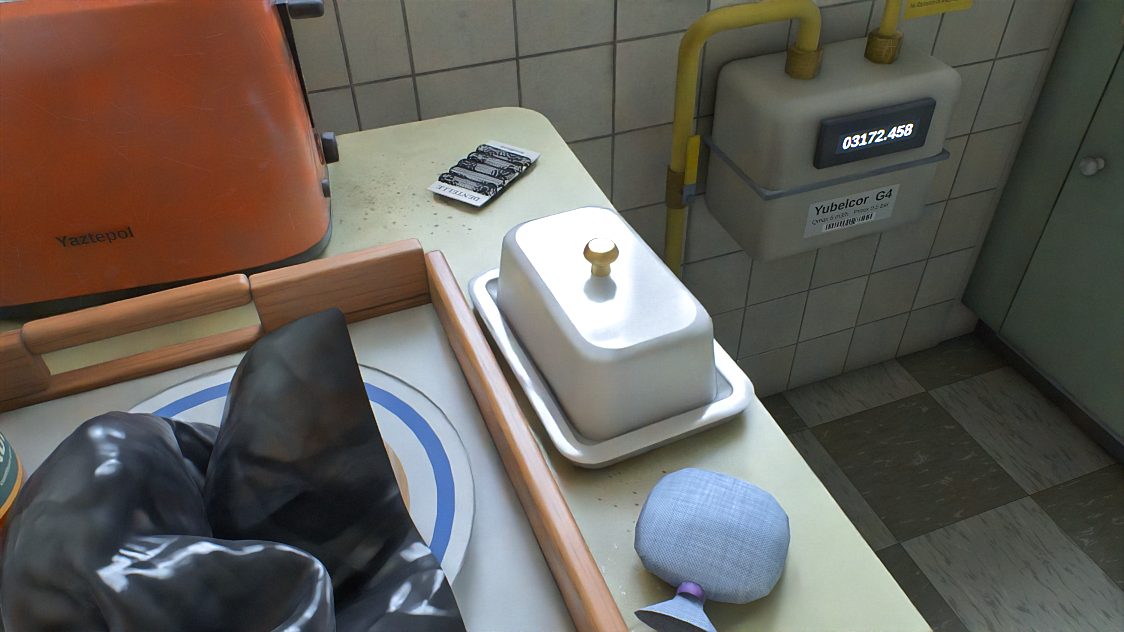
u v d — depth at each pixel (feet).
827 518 1.336
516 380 1.588
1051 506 4.262
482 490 1.267
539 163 2.221
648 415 1.442
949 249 4.631
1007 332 4.713
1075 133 3.998
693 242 3.904
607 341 1.374
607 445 1.401
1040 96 4.135
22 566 0.809
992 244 4.670
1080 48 3.865
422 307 1.607
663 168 3.567
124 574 0.797
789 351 4.696
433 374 1.464
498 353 1.647
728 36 3.273
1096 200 3.969
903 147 3.167
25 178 1.541
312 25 2.695
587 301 1.455
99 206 1.610
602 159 3.426
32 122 1.484
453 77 2.975
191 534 0.941
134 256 1.694
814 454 4.555
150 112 1.525
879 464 4.493
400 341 1.532
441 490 1.197
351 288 1.527
